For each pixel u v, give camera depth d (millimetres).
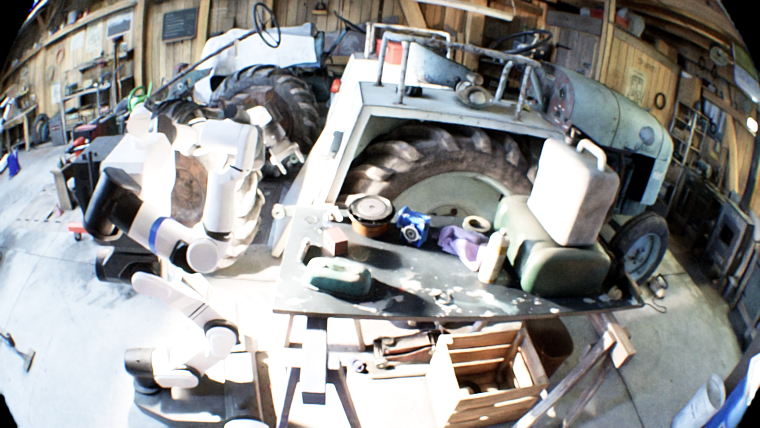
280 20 4213
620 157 2189
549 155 1060
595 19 3070
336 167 1420
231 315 1192
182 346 1288
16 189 2713
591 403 1580
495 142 1455
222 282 2147
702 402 1058
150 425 1227
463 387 1707
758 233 1991
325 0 4124
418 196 1665
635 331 2056
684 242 3337
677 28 2621
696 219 3264
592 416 1502
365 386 1675
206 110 1726
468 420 1430
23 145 4159
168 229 702
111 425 1127
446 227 1286
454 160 1466
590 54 3359
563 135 1411
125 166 713
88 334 1532
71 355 1355
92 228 602
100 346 1499
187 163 1814
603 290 1152
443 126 1492
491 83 4524
